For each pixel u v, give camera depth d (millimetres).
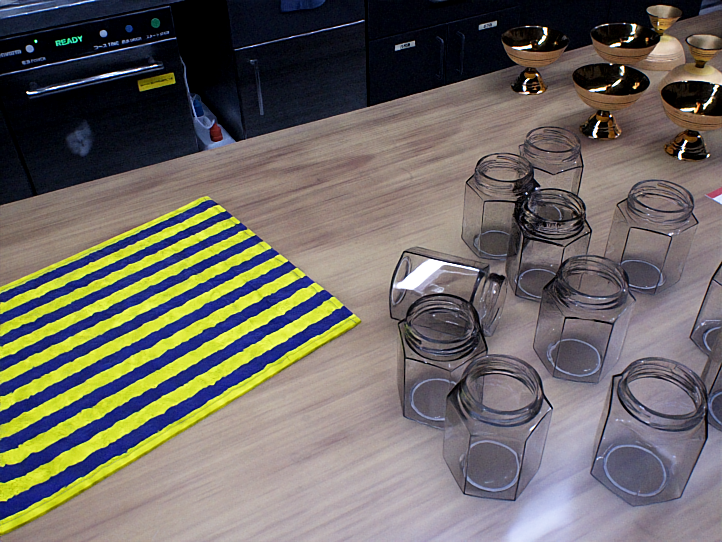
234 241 833
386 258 807
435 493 576
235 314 738
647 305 736
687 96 958
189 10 2317
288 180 936
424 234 839
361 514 563
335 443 616
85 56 1849
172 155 2120
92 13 1794
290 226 859
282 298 755
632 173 926
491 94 1108
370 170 950
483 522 555
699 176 917
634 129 1013
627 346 693
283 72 2136
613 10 2827
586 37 2840
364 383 667
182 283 778
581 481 581
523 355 688
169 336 716
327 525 557
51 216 889
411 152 982
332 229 852
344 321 725
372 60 2278
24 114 1857
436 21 2309
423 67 2387
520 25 2649
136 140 2041
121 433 626
